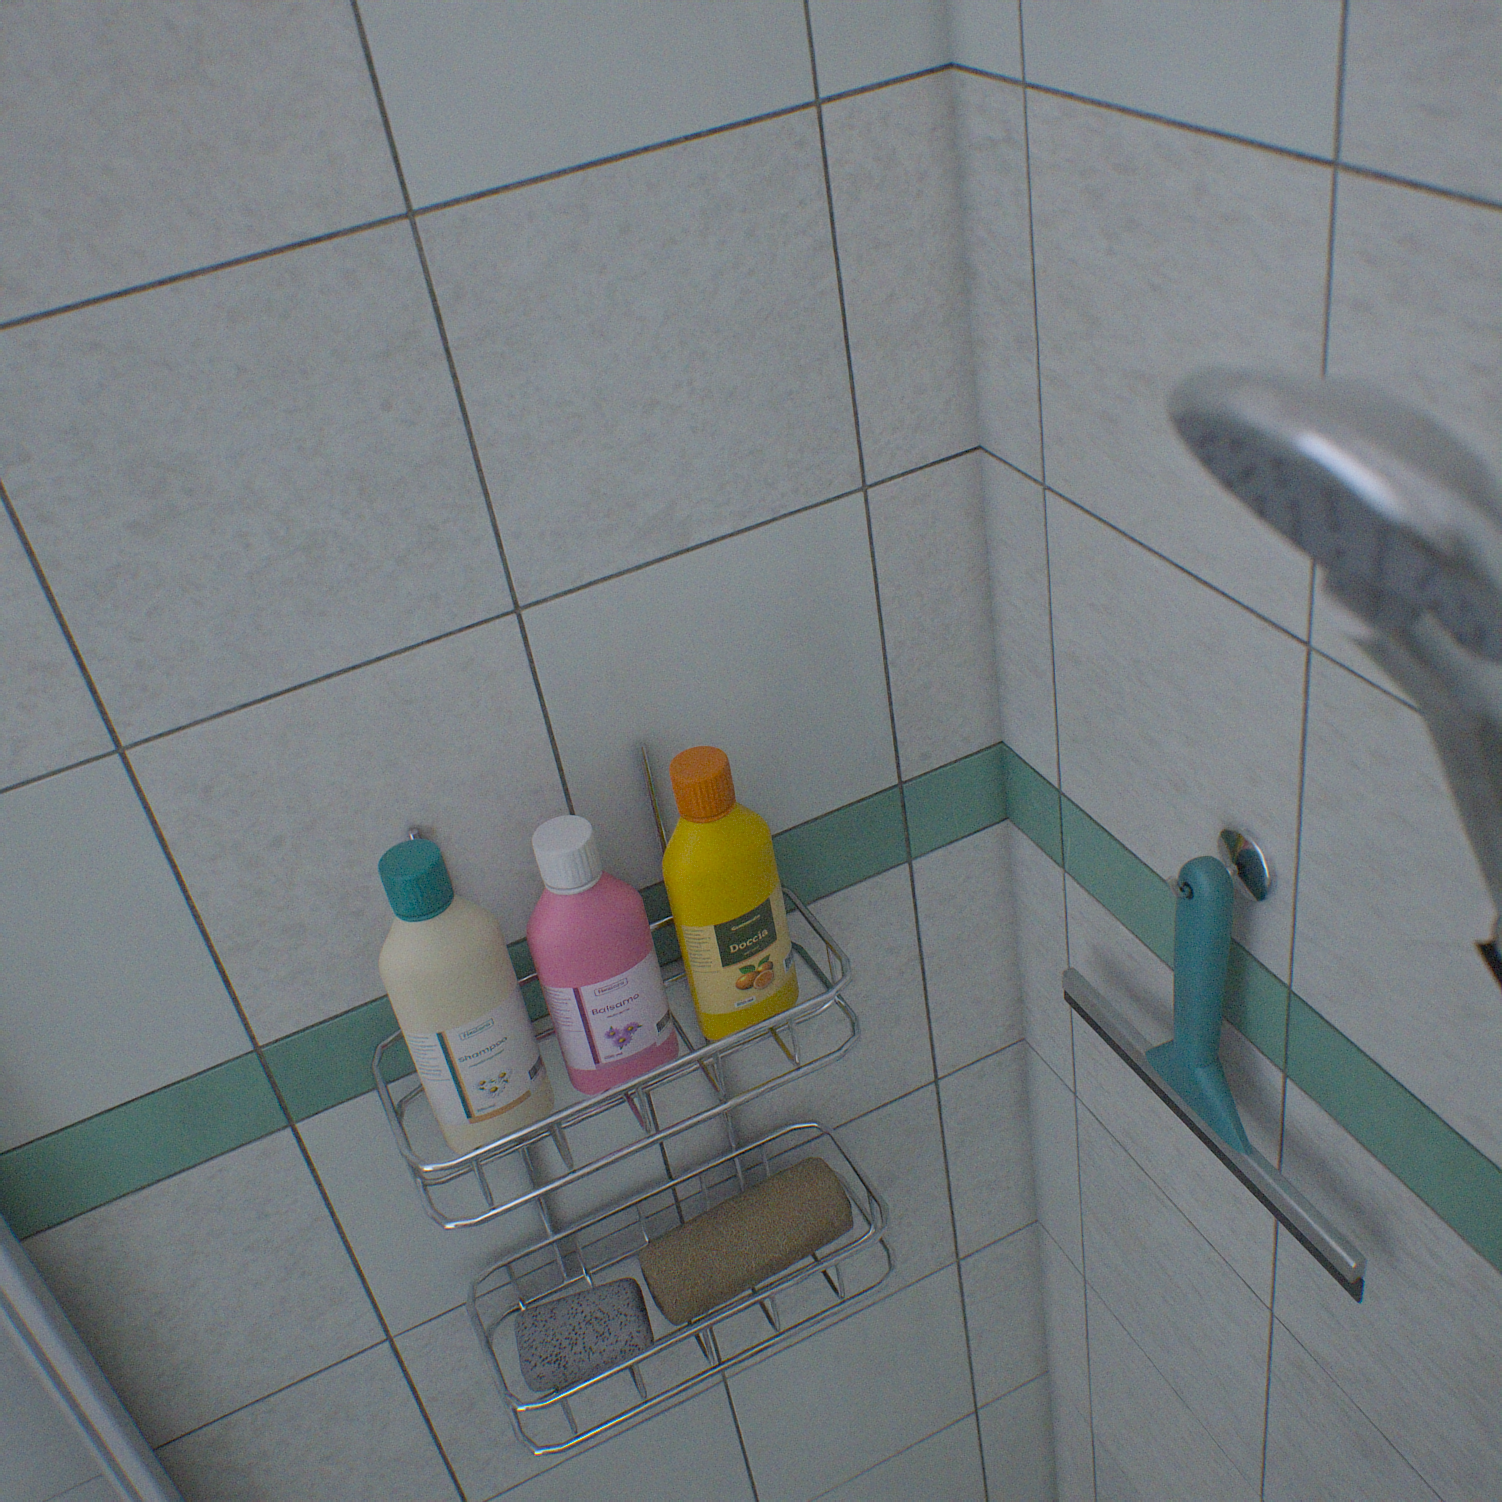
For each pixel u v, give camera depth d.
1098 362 0.744
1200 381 0.322
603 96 0.705
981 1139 1.173
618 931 0.827
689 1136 1.041
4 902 0.764
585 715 0.854
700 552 0.836
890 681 0.933
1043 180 0.732
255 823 0.801
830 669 0.909
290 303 0.691
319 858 0.826
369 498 0.746
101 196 0.640
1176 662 0.775
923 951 1.053
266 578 0.744
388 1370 1.024
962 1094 1.140
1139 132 0.656
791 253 0.778
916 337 0.831
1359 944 0.720
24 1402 0.876
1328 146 0.563
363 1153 0.931
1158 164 0.652
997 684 0.969
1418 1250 0.766
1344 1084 0.773
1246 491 0.359
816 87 0.746
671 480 0.809
